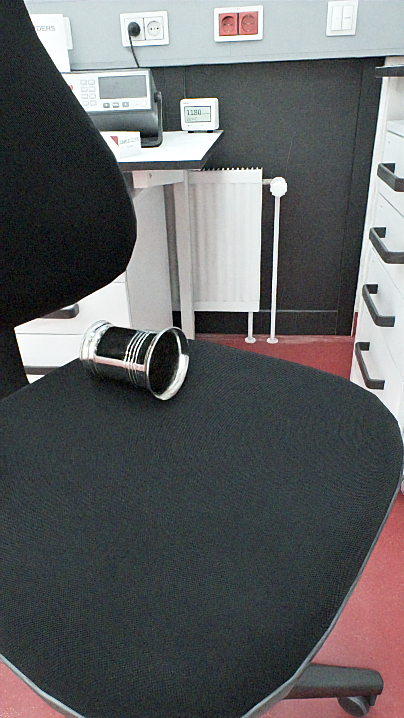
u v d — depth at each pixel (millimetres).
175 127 1655
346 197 1719
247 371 621
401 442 511
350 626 925
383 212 1206
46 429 531
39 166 555
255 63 1557
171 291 1864
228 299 1849
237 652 318
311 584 360
